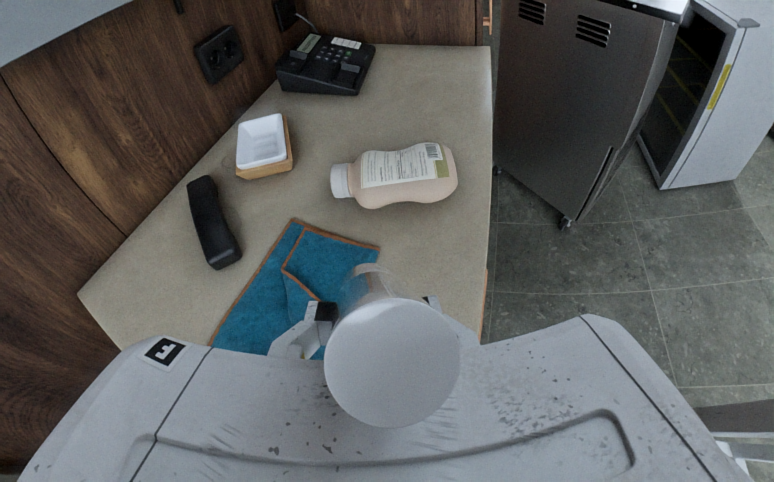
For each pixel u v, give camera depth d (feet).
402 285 0.272
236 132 1.816
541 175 3.218
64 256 0.704
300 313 0.742
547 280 2.422
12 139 0.652
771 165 2.293
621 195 3.111
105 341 0.698
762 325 0.994
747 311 1.160
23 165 0.669
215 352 0.211
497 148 3.915
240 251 0.998
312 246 1.047
